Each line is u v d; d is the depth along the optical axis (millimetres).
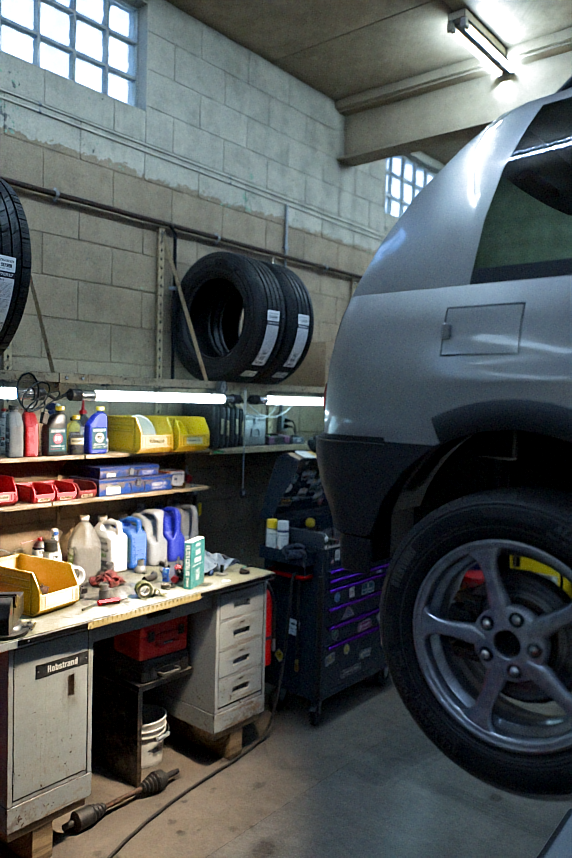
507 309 1472
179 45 4006
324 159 5091
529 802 3281
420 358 1586
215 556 3708
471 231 1582
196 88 4120
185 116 4066
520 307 1454
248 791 3309
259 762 3576
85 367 3633
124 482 3498
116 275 3752
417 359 1590
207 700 3483
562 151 1945
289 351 3839
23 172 3319
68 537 3605
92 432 3346
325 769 3526
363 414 1681
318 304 5121
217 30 4229
